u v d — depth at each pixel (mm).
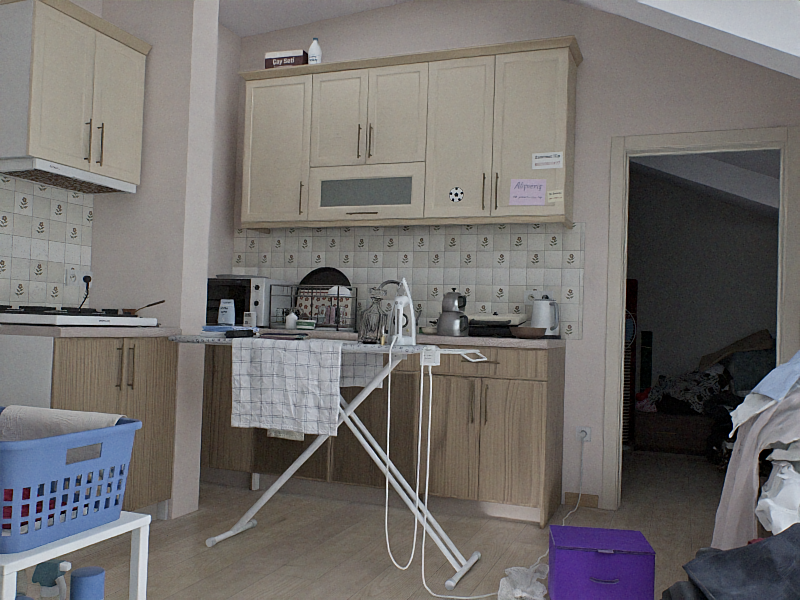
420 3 4460
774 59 2694
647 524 3664
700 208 6487
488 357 3626
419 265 4391
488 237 4241
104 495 1459
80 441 1382
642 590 2419
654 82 3945
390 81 4164
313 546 3127
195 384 3617
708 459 5412
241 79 4912
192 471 3610
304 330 4038
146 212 3597
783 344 3662
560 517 3744
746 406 2244
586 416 4008
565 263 4075
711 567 1679
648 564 2419
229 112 4819
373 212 4132
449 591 2652
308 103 4352
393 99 4153
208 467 4279
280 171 4406
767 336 5746
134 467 3223
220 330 3167
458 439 3667
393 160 4137
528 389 3548
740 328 6332
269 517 3560
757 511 1976
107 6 3738
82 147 3241
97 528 1438
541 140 3835
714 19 2679
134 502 3227
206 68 3646
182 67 3551
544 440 3511
